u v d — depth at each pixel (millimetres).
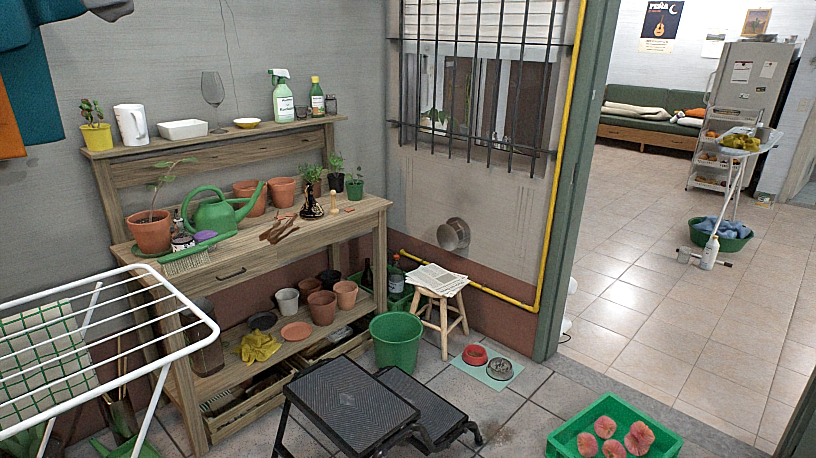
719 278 3172
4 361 1113
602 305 2835
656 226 4006
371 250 2818
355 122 2432
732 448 1873
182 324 1789
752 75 4529
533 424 1970
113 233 1677
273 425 1942
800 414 1637
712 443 1894
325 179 2329
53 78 1465
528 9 1820
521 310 2313
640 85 6983
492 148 2232
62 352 1191
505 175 2151
